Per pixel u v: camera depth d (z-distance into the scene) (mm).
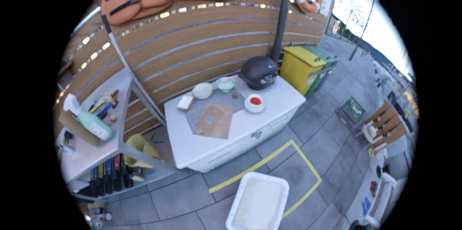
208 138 640
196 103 797
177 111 760
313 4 628
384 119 702
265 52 1070
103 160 228
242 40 840
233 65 1020
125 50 404
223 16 598
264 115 735
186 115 734
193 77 897
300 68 1015
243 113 745
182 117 728
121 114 348
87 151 208
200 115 733
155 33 462
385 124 689
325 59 998
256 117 726
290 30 942
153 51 543
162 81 753
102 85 396
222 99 816
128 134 863
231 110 753
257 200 769
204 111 750
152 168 772
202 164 723
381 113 733
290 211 738
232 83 809
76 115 121
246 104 768
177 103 806
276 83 940
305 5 606
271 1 596
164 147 902
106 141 260
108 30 186
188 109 742
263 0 574
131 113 748
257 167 1034
